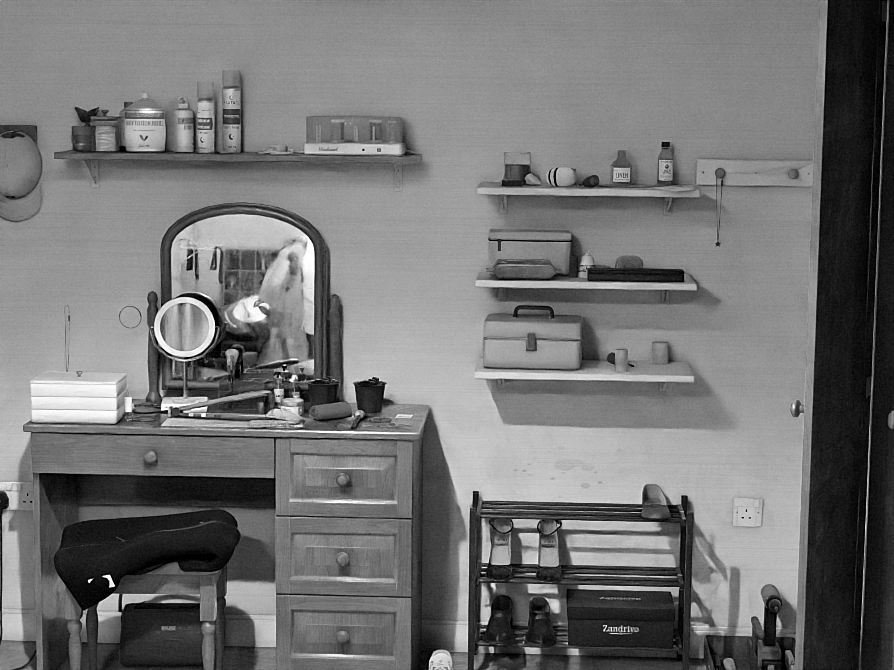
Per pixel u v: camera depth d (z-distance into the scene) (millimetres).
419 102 5433
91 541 5099
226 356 5443
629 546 5580
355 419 5179
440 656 5261
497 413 5546
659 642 5366
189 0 5427
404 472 5116
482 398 5542
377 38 5414
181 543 4903
